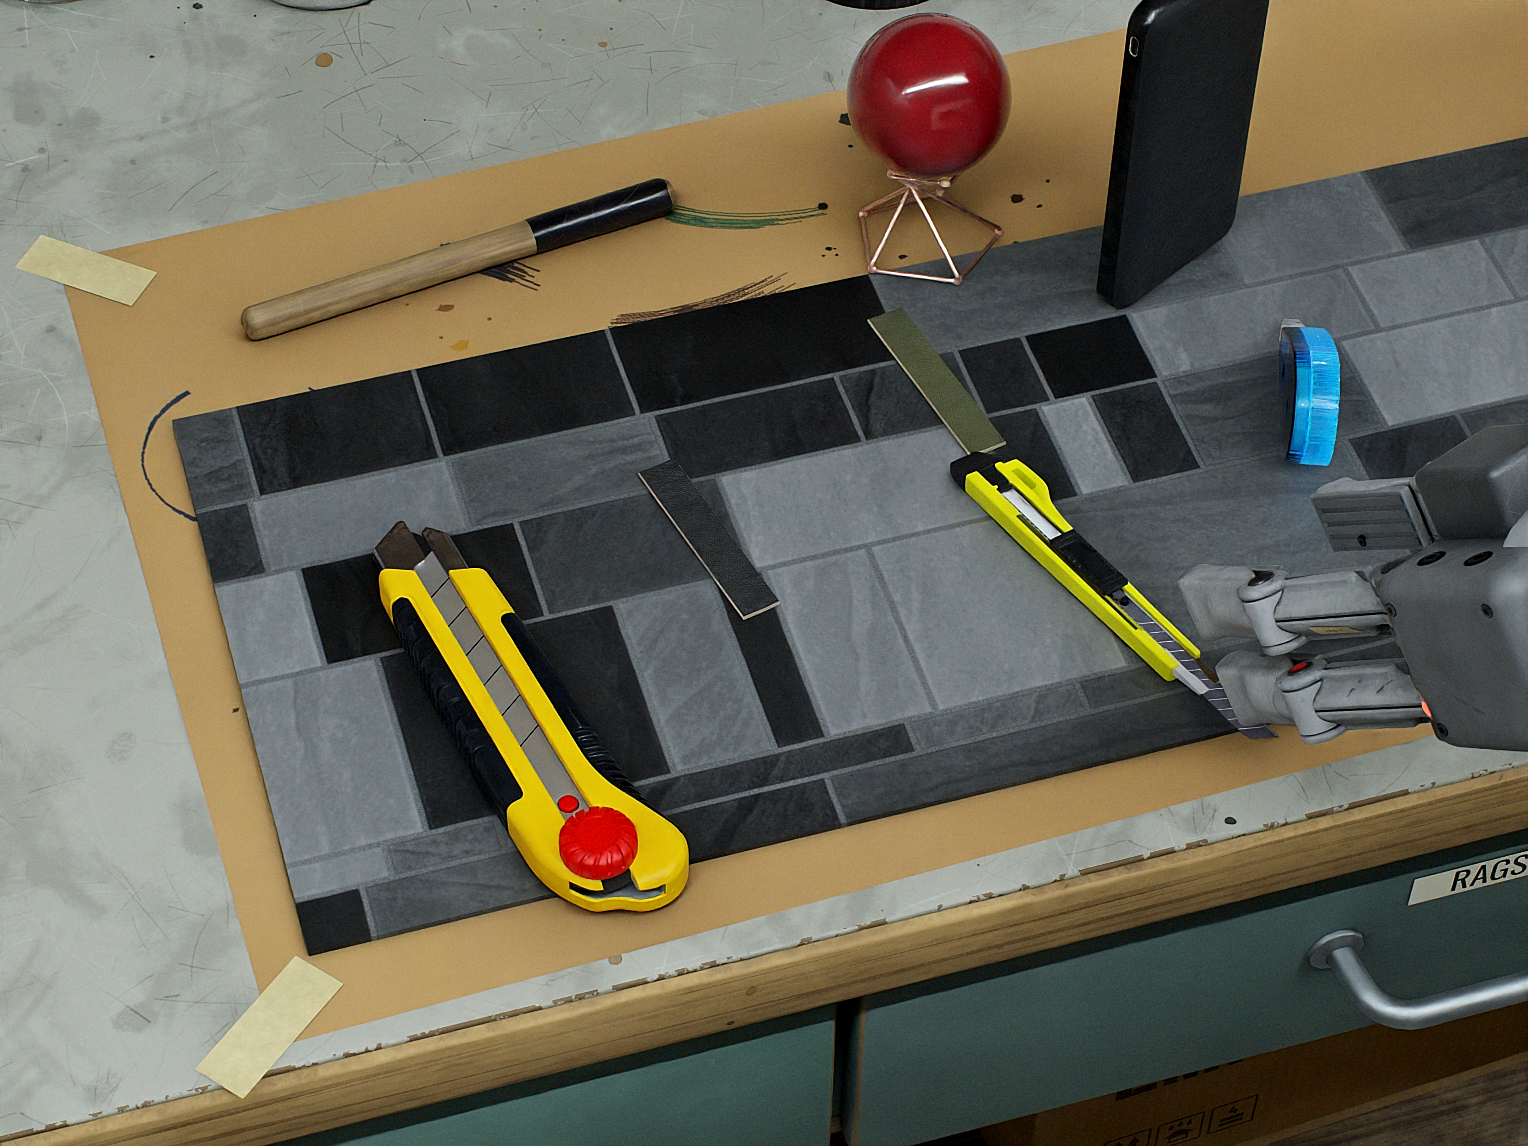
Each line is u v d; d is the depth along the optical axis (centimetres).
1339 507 105.5
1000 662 114.2
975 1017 115.5
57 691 113.5
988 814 110.5
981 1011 115.3
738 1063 113.2
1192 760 112.0
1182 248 124.6
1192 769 111.7
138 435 120.9
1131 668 114.1
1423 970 122.4
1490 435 94.6
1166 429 121.1
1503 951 123.1
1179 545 117.6
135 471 119.8
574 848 105.8
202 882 108.6
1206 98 119.0
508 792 108.3
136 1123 103.4
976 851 109.5
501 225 127.9
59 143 130.7
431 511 118.3
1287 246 127.1
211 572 116.5
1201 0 114.9
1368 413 121.6
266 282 125.8
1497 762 112.1
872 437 120.7
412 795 110.5
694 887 108.6
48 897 108.2
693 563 116.9
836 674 113.8
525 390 122.1
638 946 107.1
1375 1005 117.1
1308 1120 177.4
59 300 125.2
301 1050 104.6
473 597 113.5
